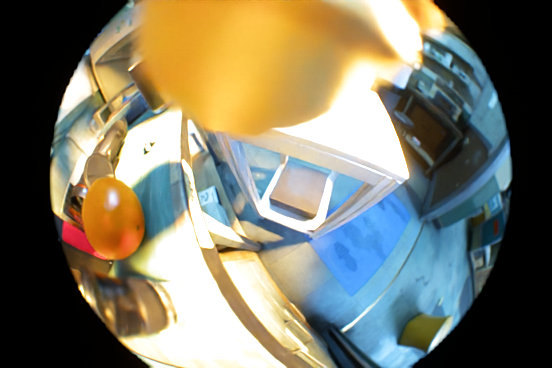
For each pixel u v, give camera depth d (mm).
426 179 1009
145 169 119
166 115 201
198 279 64
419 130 1176
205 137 840
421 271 484
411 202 868
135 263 55
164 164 122
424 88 814
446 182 603
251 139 242
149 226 80
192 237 82
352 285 575
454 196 387
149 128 181
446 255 444
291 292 587
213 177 846
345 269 645
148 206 91
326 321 446
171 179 111
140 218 65
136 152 141
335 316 461
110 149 98
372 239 740
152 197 97
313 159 220
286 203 650
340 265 664
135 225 56
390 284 516
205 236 101
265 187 987
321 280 622
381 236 742
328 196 789
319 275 642
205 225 116
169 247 73
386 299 452
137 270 52
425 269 478
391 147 186
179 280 60
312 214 627
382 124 227
